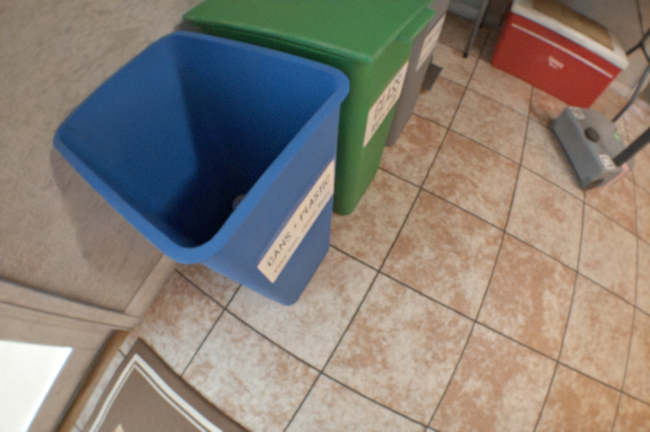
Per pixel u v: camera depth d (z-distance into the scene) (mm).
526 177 961
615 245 829
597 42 861
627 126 1143
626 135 1110
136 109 429
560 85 1121
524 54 1117
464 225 873
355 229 869
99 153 397
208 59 429
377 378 679
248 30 381
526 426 591
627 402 575
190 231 720
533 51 1076
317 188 431
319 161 382
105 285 573
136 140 459
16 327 392
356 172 657
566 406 602
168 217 620
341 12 387
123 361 664
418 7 403
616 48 868
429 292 781
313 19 376
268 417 630
